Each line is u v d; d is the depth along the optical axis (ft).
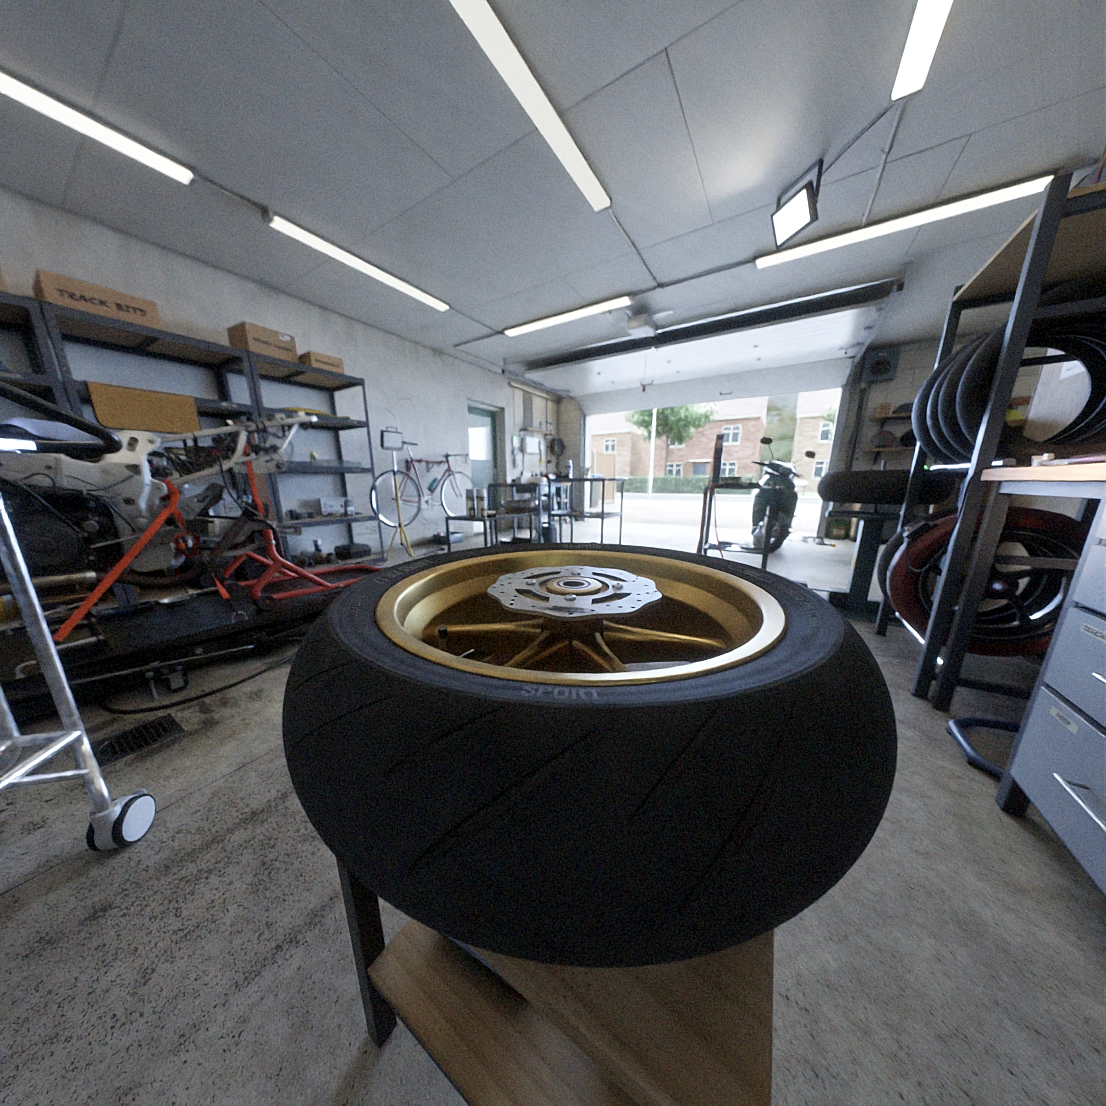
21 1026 1.864
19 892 2.474
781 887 0.604
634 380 18.275
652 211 7.570
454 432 16.842
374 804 0.648
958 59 4.851
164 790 3.289
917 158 6.341
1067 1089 1.660
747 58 4.832
